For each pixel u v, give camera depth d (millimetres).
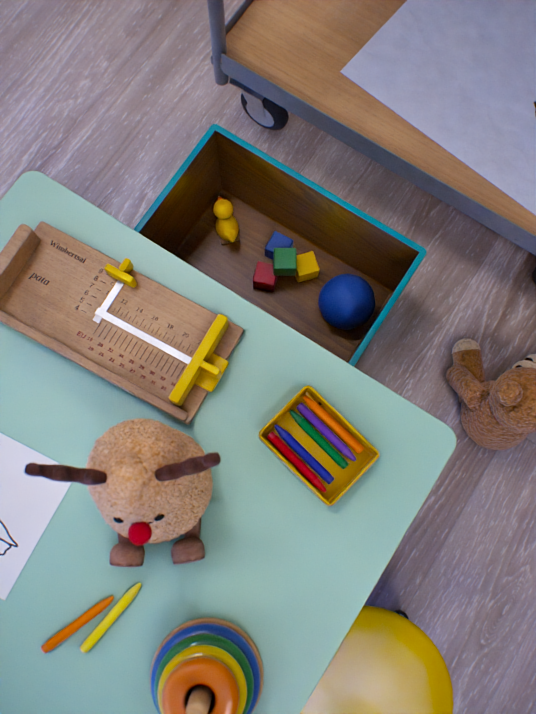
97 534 747
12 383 781
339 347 1259
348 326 1207
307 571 743
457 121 1155
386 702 895
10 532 744
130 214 1320
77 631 725
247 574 741
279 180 1148
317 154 1357
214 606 734
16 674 714
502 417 1061
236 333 787
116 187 1332
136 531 612
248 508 756
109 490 590
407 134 1149
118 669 718
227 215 1238
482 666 1156
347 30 1190
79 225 825
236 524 752
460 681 1150
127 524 672
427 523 1206
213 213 1312
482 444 1182
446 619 1171
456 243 1322
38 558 740
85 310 789
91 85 1379
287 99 1156
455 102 1163
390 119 1154
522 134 1153
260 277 1244
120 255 818
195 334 786
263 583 740
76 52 1395
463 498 1216
